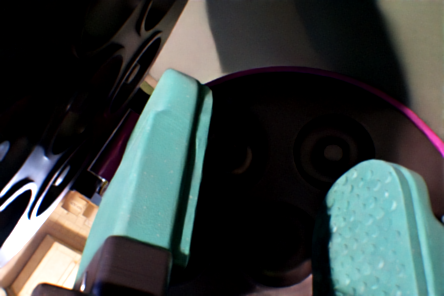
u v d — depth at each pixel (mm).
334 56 301
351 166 302
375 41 264
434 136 291
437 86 269
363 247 120
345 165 301
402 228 109
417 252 105
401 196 114
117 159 315
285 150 301
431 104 288
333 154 296
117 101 277
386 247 112
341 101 305
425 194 117
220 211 296
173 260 78
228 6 320
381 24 249
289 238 291
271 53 344
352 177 134
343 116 302
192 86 101
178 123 93
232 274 285
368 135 297
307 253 291
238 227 291
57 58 134
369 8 243
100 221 99
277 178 297
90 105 223
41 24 110
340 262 125
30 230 260
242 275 284
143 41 231
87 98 196
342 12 258
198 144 94
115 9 171
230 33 353
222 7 326
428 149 289
